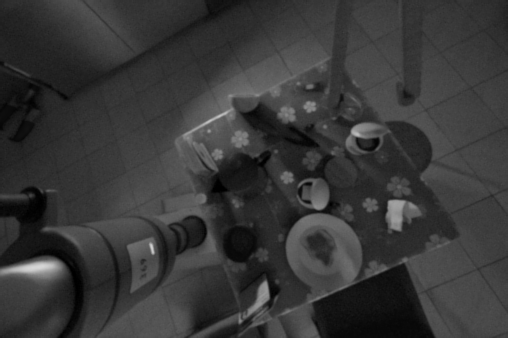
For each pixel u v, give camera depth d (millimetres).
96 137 1707
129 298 489
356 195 587
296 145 644
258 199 635
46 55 1463
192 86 1630
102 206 1577
